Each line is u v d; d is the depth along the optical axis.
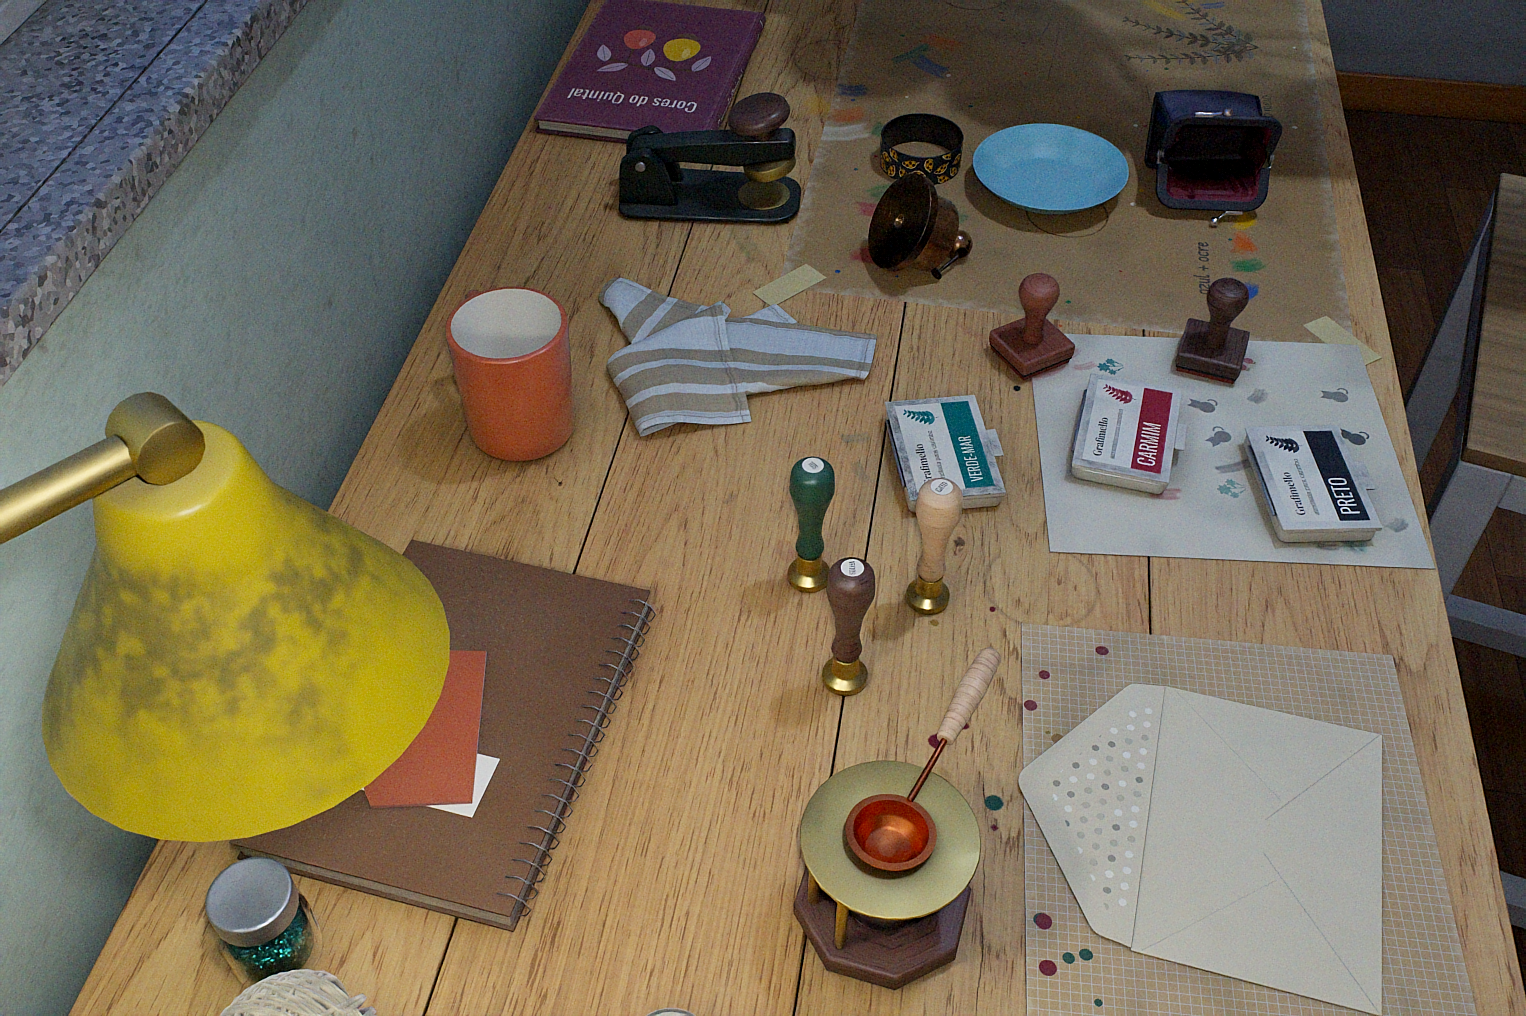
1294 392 0.964
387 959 0.689
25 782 0.644
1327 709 0.786
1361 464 0.898
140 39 0.685
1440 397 1.443
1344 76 2.570
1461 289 1.357
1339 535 0.865
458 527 0.882
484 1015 0.670
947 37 1.291
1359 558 0.862
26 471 0.618
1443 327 1.391
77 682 0.382
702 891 0.713
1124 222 1.097
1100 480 0.902
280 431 0.852
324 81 0.854
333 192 0.885
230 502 0.358
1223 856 0.723
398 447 0.931
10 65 0.669
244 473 0.363
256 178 0.787
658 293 1.036
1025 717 0.783
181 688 0.368
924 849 0.649
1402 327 2.191
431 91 1.023
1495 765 1.651
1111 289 1.041
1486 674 1.740
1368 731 0.777
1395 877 0.717
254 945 0.647
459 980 0.681
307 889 0.714
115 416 0.349
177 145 0.649
